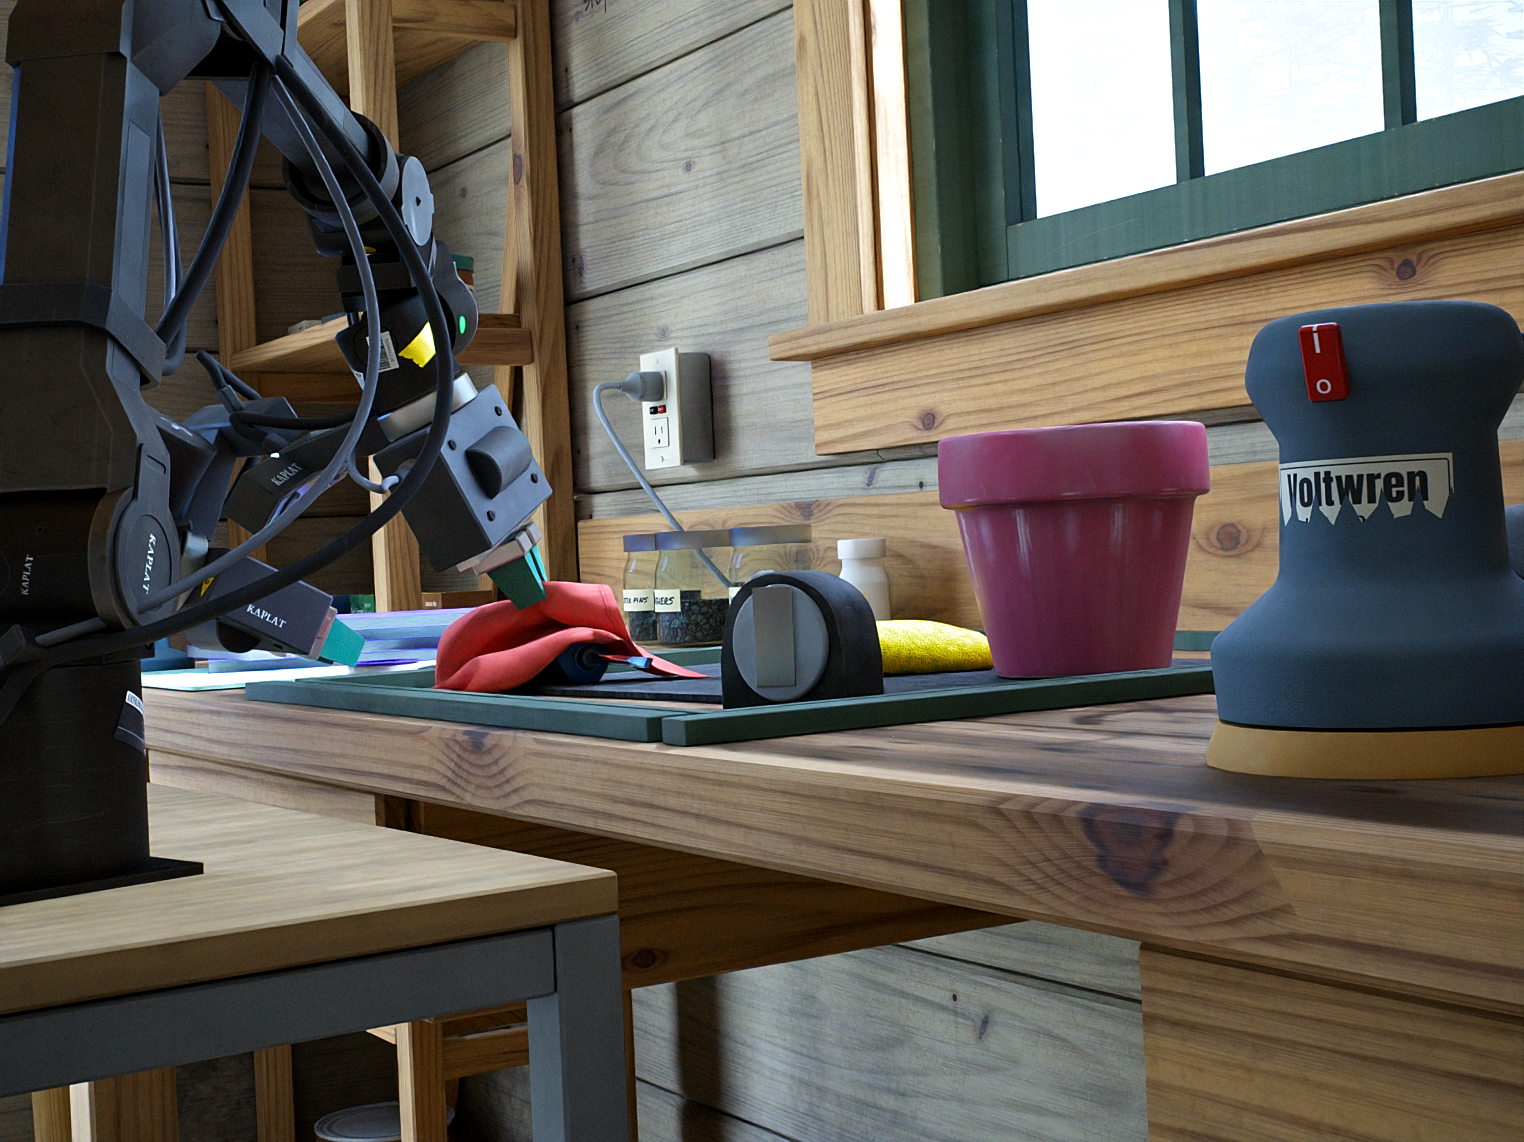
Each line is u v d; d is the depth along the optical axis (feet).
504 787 3.078
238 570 4.194
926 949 5.807
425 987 2.395
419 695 3.557
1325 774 2.066
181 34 2.888
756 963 4.110
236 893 2.511
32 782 2.578
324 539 8.769
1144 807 1.922
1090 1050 5.211
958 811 2.135
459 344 4.133
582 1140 2.502
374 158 3.746
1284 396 2.167
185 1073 8.414
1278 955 1.763
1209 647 4.361
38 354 2.689
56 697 2.593
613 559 6.980
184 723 4.451
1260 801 1.915
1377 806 1.844
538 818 2.990
